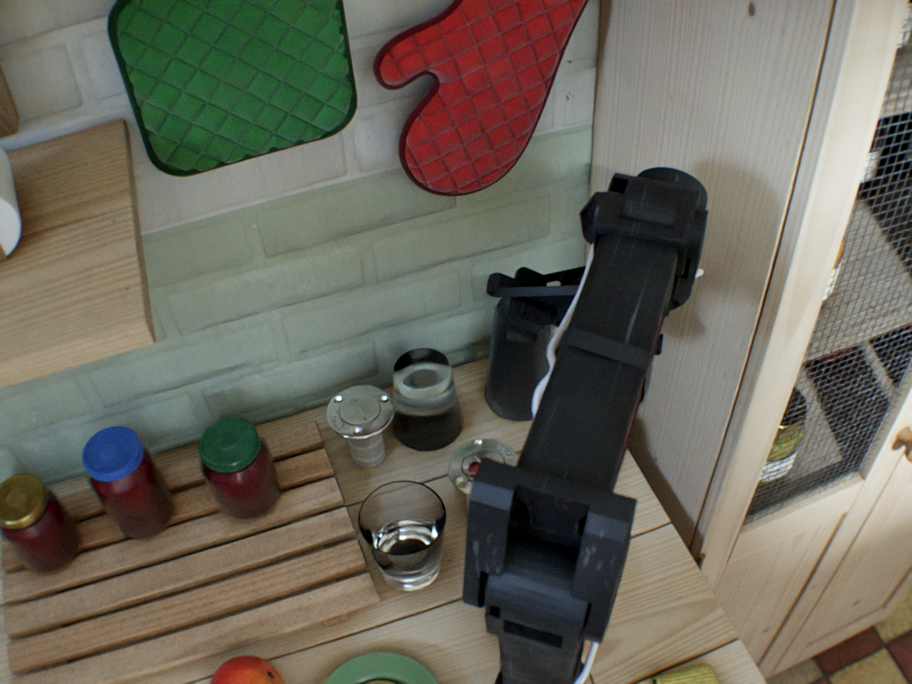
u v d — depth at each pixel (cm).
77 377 93.1
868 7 50.9
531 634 52.2
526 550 49.5
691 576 90.5
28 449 97.2
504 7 74.2
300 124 76.5
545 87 82.0
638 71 80.8
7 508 83.9
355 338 104.4
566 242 105.5
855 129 58.2
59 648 83.2
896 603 153.7
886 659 161.6
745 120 66.4
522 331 73.5
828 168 60.0
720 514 92.3
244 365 100.6
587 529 44.4
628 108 85.1
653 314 52.6
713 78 68.9
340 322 101.4
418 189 92.4
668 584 90.0
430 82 84.0
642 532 94.8
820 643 150.3
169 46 66.8
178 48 67.2
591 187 99.6
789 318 71.2
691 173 77.1
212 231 86.8
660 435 100.0
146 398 98.9
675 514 101.7
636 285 54.0
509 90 80.6
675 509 101.3
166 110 70.7
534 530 49.2
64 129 73.3
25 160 70.7
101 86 72.0
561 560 48.9
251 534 96.4
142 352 94.2
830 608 138.3
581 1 76.5
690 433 92.1
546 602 48.4
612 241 56.4
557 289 69.2
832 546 114.5
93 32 68.8
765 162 65.5
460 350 112.3
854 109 56.8
